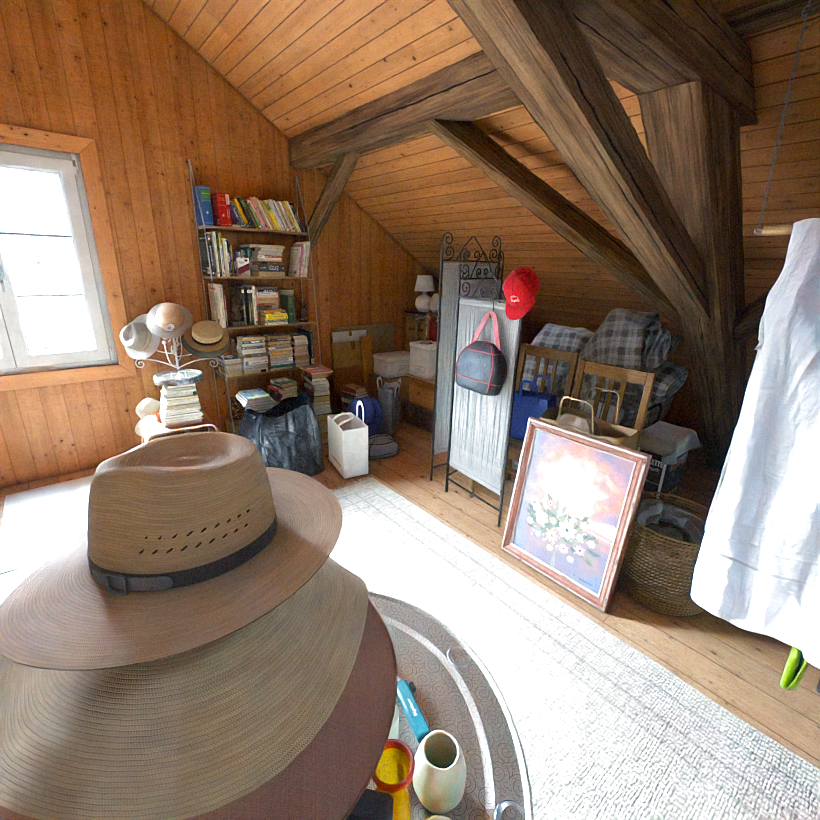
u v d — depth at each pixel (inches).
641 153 49.48
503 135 89.90
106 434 119.15
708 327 82.27
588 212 100.40
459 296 95.67
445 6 69.57
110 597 16.58
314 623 20.12
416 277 175.31
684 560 69.11
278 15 86.90
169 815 14.05
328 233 145.90
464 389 99.48
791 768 50.78
